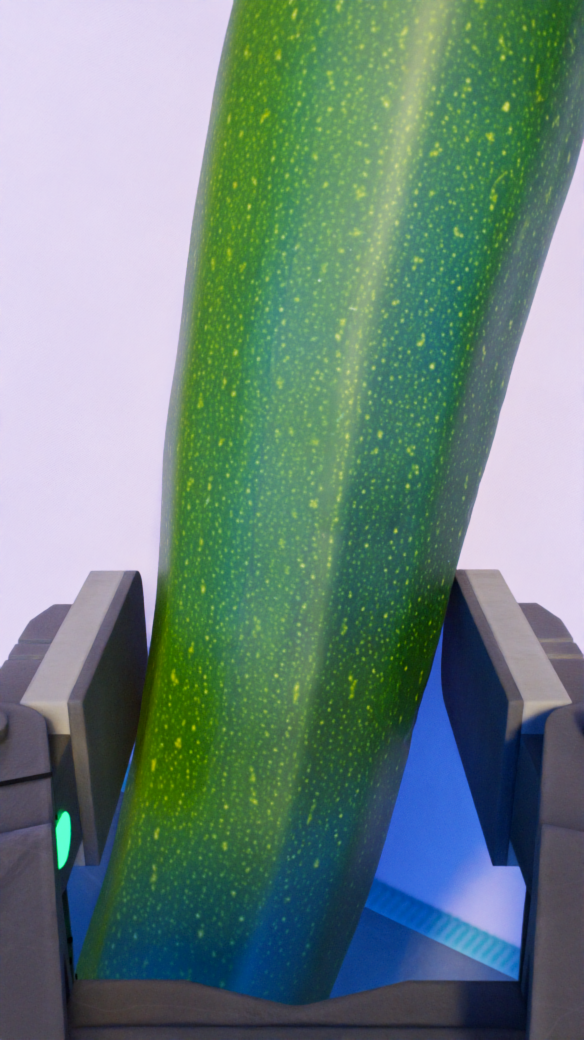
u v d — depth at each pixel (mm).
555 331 145
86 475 146
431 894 138
